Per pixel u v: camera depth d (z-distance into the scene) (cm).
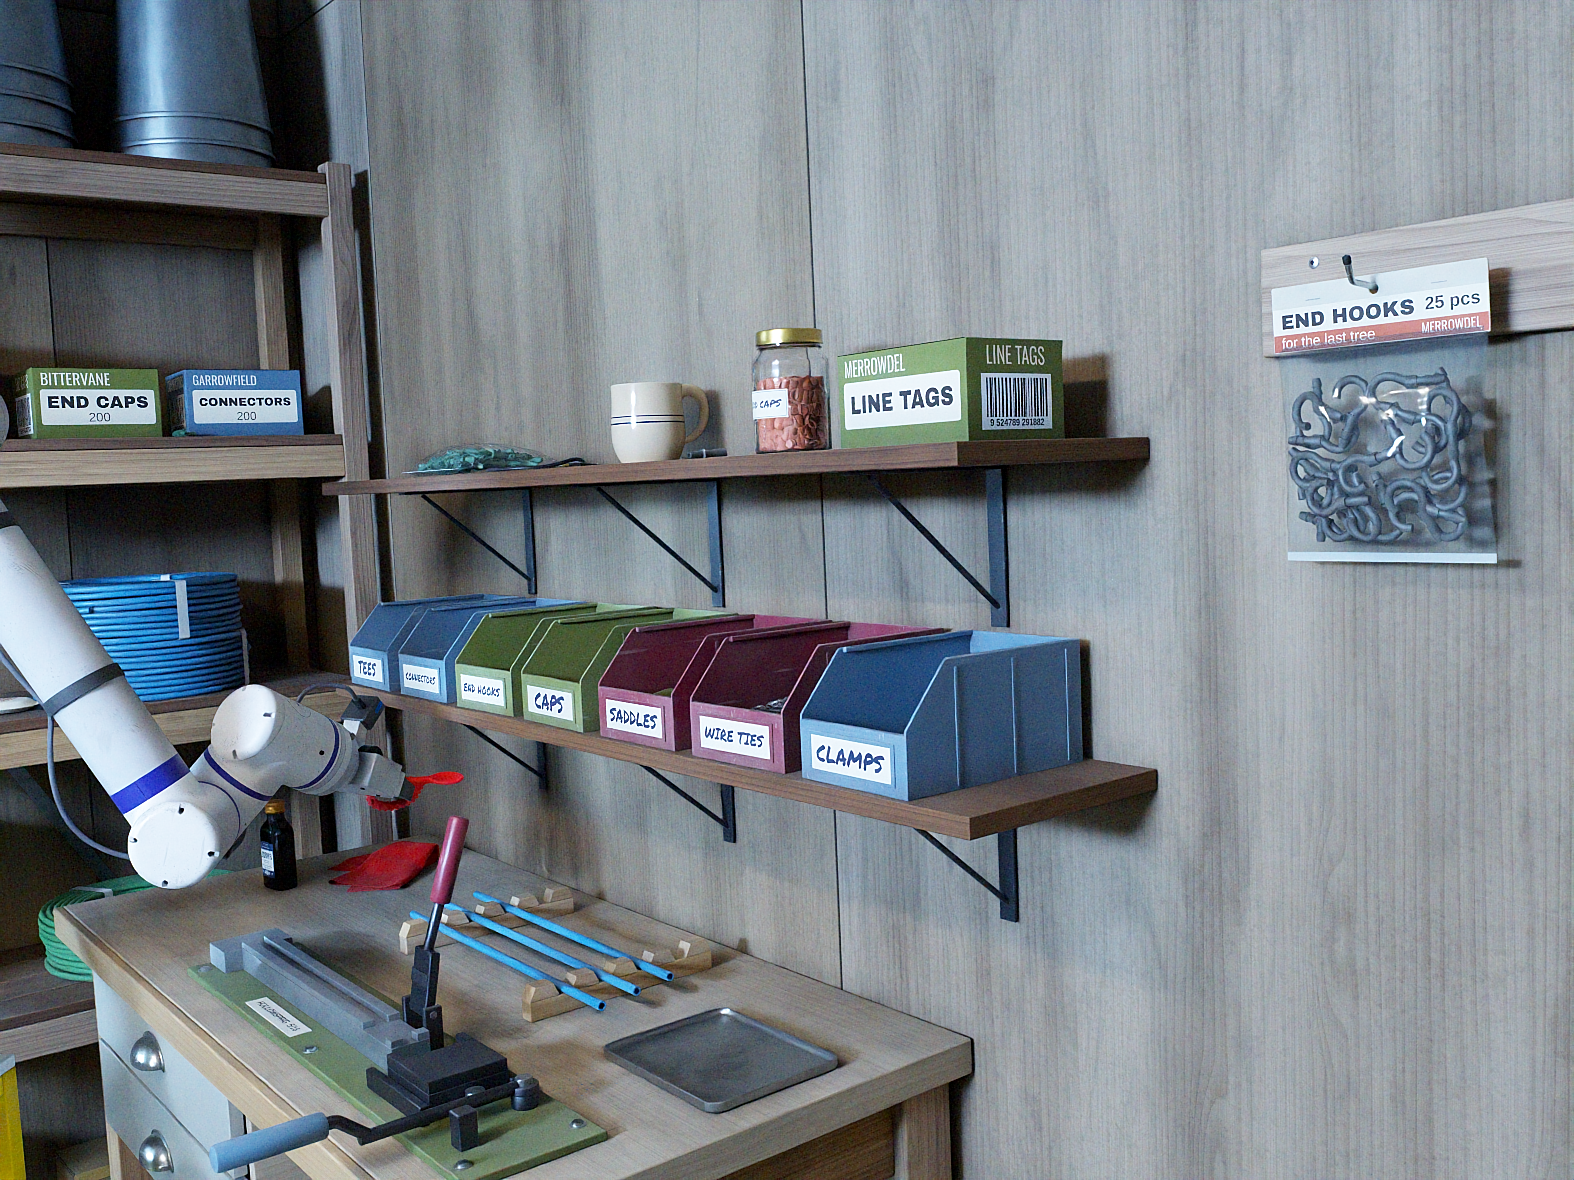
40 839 265.0
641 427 174.8
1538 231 102.5
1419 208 111.1
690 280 186.1
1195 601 130.1
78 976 241.9
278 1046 162.0
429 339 246.1
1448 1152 115.4
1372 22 112.8
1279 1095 127.4
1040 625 144.7
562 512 216.1
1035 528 144.2
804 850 177.3
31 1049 227.9
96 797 270.9
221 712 177.2
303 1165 140.9
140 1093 199.9
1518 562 107.5
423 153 242.3
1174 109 127.5
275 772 177.2
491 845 243.4
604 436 205.2
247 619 287.8
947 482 153.2
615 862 212.4
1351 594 118.2
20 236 259.6
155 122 245.0
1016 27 140.7
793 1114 140.8
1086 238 136.3
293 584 288.5
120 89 247.1
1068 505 140.6
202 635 246.7
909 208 154.2
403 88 246.2
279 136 288.5
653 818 203.4
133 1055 190.6
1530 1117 110.0
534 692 176.6
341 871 237.6
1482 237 105.6
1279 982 126.5
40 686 159.6
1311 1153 125.3
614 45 195.3
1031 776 133.7
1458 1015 113.9
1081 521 139.5
